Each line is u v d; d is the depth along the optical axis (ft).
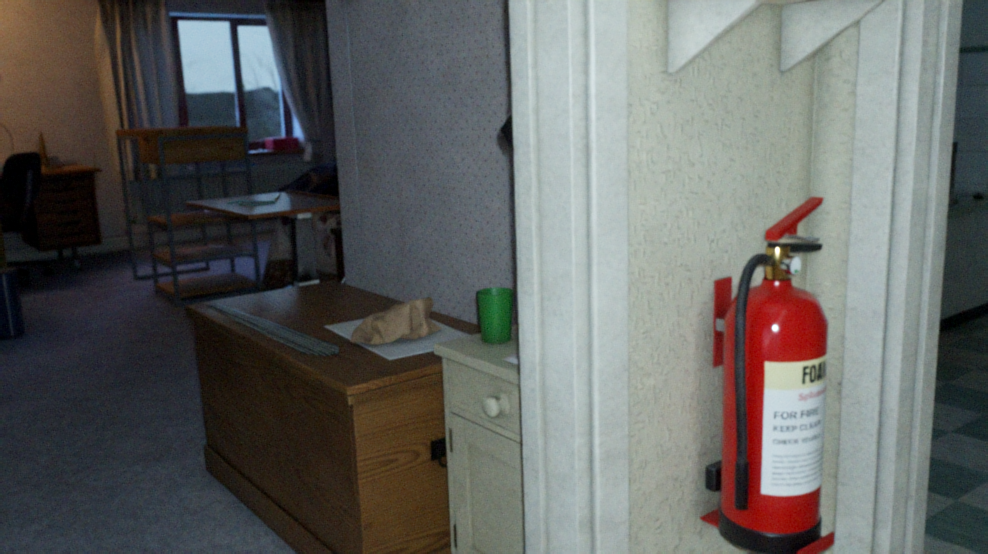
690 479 4.419
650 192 3.939
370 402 5.813
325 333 7.001
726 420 4.193
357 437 5.790
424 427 6.116
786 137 4.509
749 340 3.979
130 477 8.478
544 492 4.100
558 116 3.645
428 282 8.030
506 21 6.564
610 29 3.587
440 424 6.199
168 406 10.496
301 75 24.674
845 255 4.605
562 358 3.863
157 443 9.329
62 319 15.235
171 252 15.700
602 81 3.601
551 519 4.109
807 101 4.577
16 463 8.928
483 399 5.324
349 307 7.880
